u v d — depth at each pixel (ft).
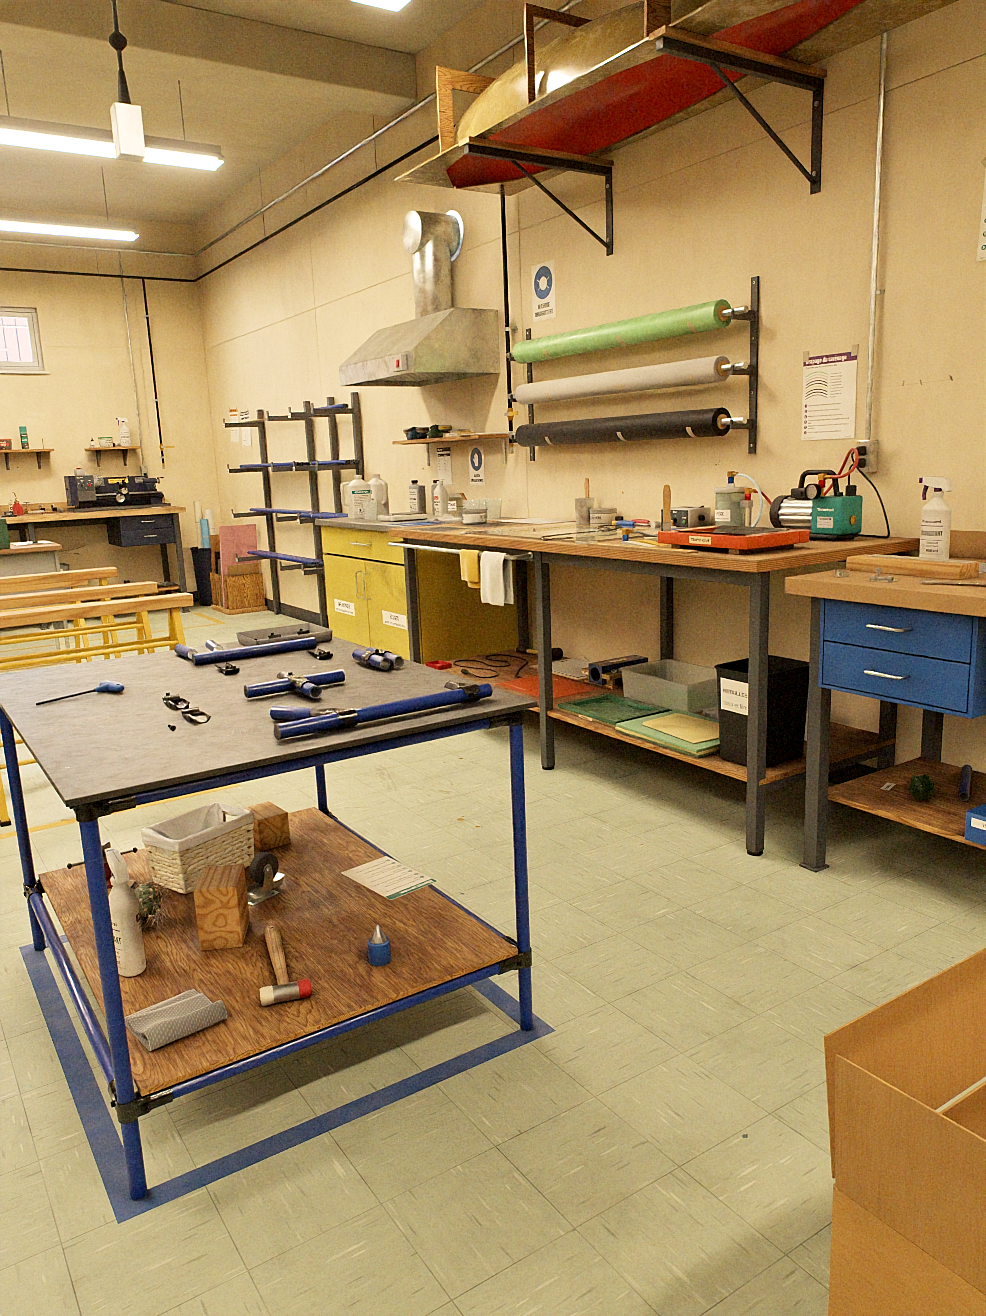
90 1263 4.902
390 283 18.461
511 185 13.907
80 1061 6.588
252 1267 4.837
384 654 7.475
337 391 21.119
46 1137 5.848
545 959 7.673
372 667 7.455
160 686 7.100
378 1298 4.628
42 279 25.613
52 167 21.838
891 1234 3.459
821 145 10.272
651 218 12.510
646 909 8.440
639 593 13.785
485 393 16.309
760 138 10.919
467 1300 4.597
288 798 11.625
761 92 10.817
